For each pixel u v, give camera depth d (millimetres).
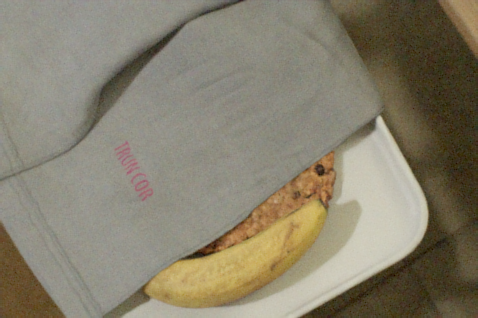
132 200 716
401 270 1489
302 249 697
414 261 1493
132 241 708
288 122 732
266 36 726
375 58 1544
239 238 723
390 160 749
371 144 752
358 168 748
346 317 1471
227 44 719
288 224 694
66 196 722
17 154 721
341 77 733
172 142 730
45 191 721
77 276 708
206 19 721
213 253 727
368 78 757
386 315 1474
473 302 1484
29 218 713
